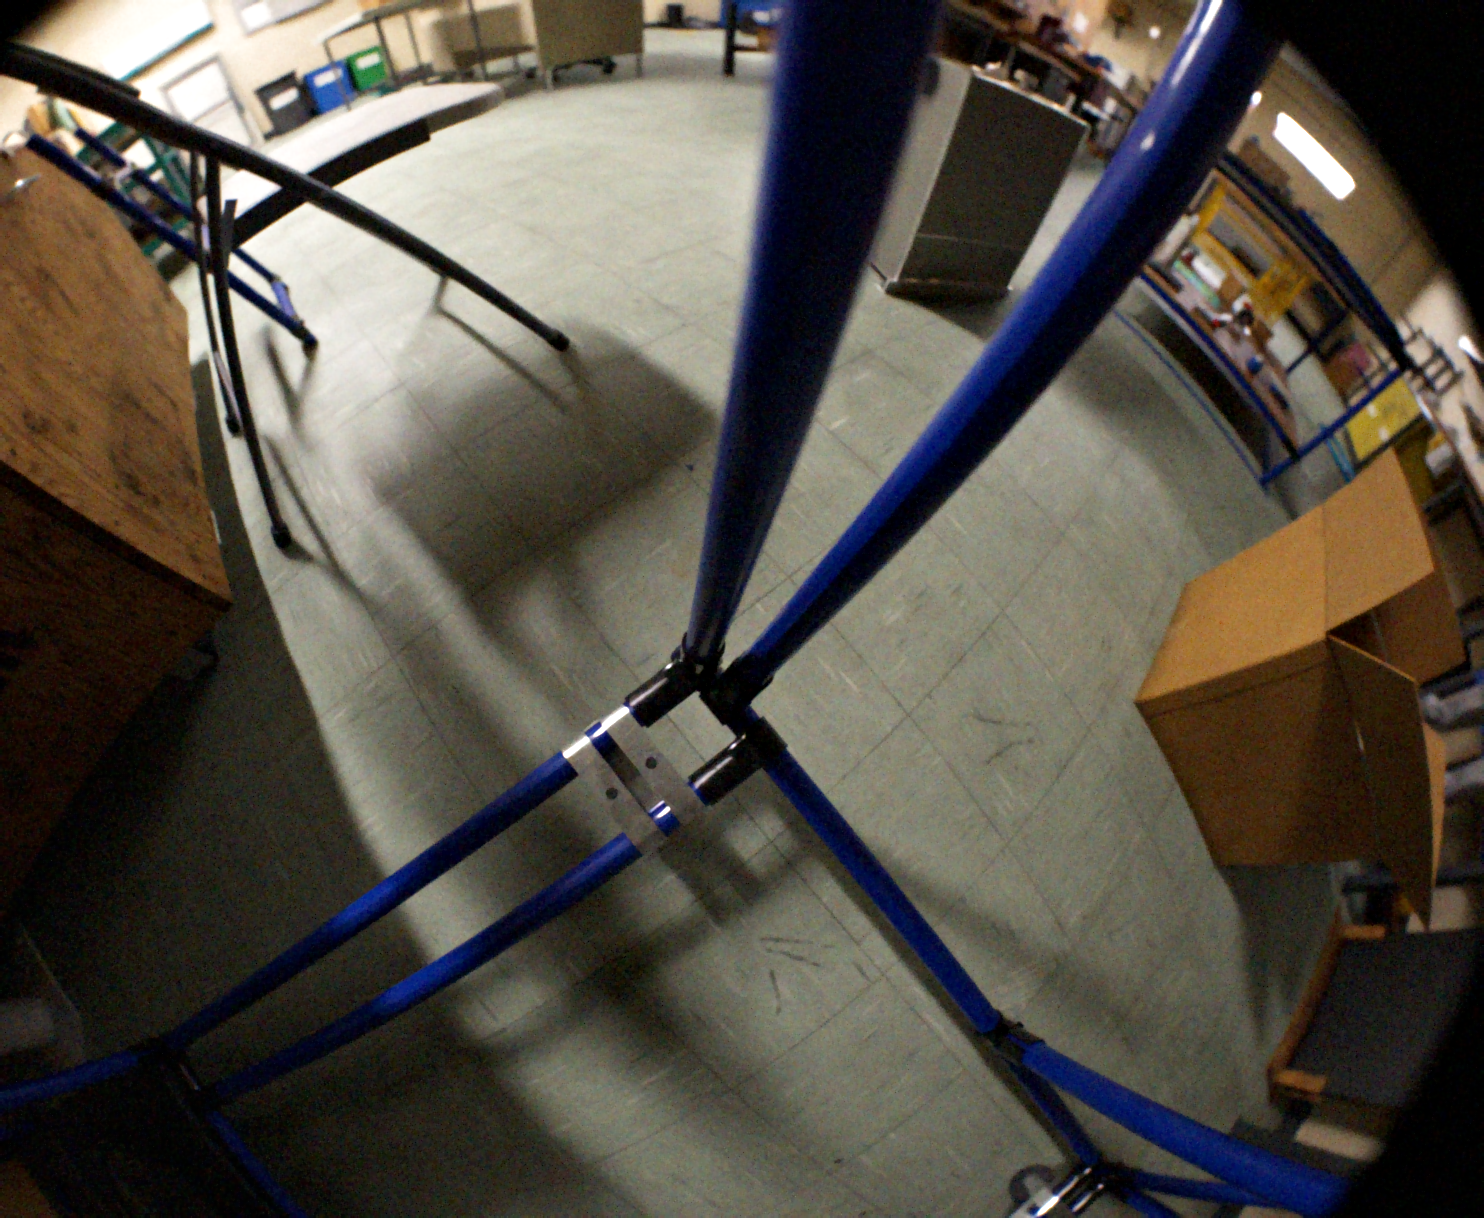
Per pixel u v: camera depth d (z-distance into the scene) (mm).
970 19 580
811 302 88
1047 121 338
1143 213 56
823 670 580
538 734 567
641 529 636
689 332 743
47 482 211
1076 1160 328
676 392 702
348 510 662
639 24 1124
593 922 507
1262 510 669
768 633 329
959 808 528
